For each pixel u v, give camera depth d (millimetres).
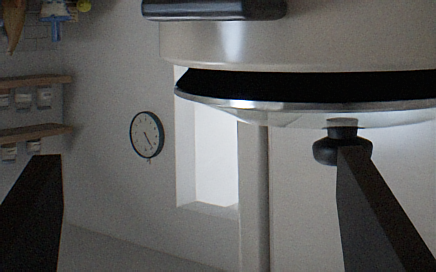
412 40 309
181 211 3207
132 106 3414
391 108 314
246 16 277
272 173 828
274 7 290
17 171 3480
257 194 841
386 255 81
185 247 3190
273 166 827
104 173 3538
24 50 3541
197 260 3144
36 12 3614
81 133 3654
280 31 306
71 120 3707
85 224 3632
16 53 3506
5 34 3389
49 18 3167
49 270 91
